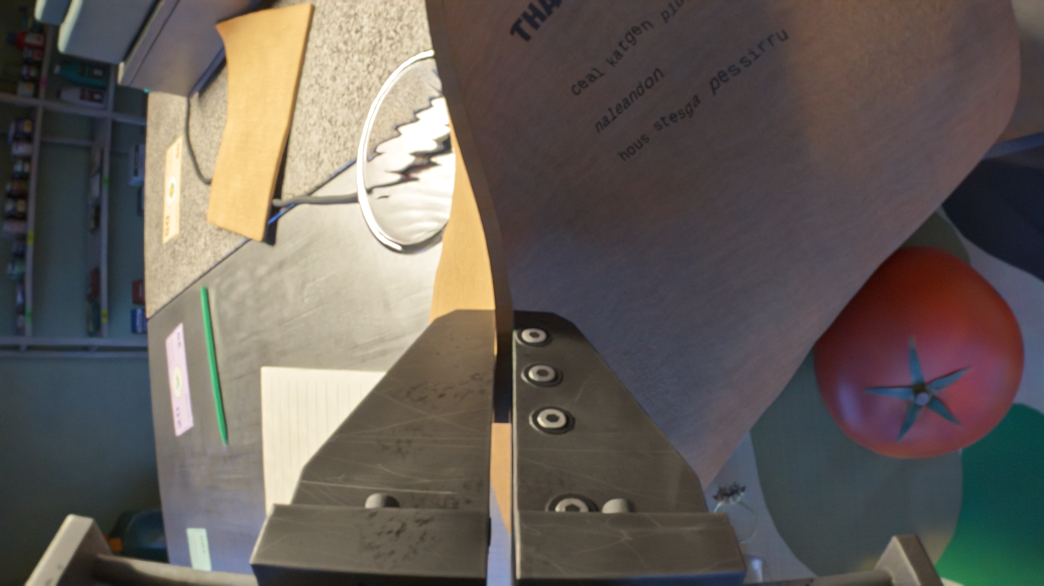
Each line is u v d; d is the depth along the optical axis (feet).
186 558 2.258
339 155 1.530
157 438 2.492
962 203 0.642
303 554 0.282
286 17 1.752
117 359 10.159
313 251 1.592
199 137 2.250
